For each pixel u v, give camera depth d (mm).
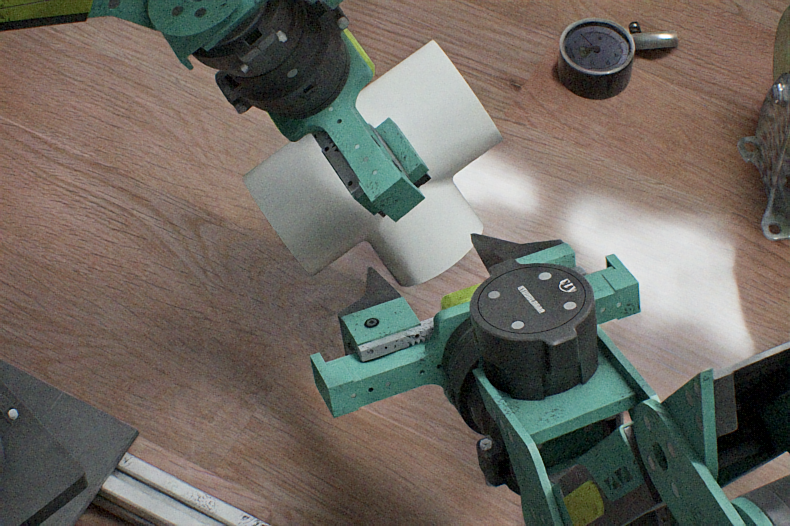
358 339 1035
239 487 1195
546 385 929
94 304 1279
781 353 684
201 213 1324
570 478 849
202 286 1287
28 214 1324
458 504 1187
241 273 1293
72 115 1378
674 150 1354
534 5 1439
